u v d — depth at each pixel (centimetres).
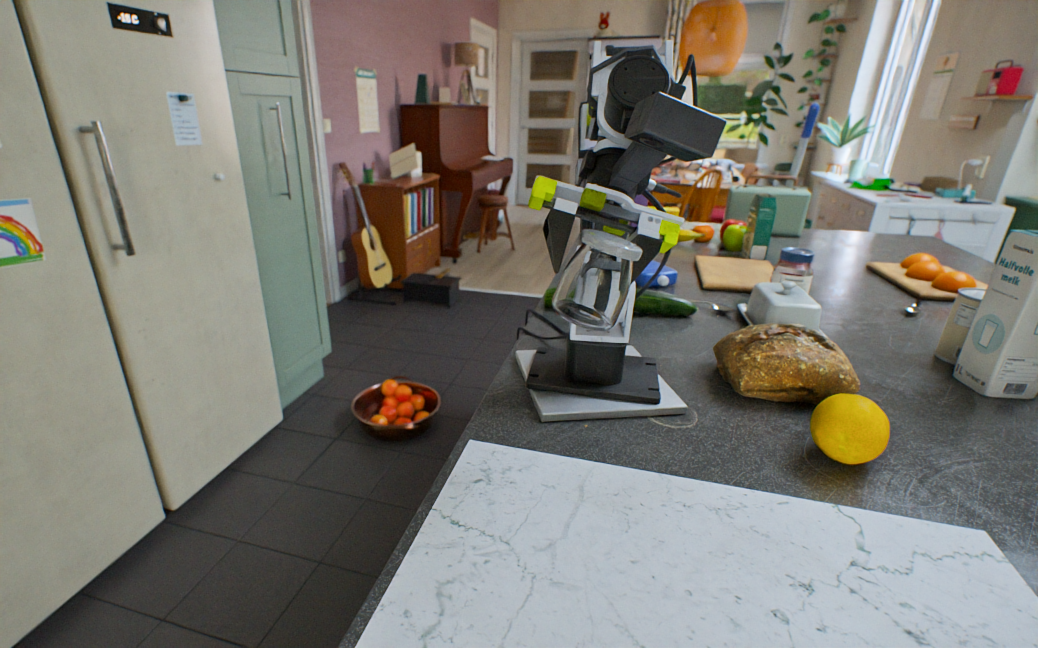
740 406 71.4
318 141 336.8
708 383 77.4
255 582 154.8
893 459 60.7
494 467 58.9
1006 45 304.1
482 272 451.4
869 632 40.4
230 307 189.7
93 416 144.6
